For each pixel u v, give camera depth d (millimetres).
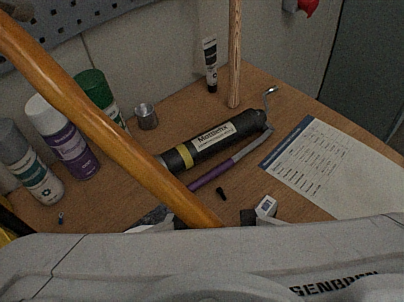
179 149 533
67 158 505
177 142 621
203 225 145
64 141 474
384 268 78
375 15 987
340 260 84
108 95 477
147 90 677
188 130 643
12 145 400
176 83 730
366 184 516
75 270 89
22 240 112
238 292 57
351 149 574
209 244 104
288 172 548
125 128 554
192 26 652
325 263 84
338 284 74
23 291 78
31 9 123
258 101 692
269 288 59
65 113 109
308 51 1134
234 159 556
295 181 533
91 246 108
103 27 506
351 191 510
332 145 584
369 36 1064
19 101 472
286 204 504
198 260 93
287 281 80
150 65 639
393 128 1229
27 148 437
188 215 140
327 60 1329
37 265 90
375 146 575
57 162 606
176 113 684
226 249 99
